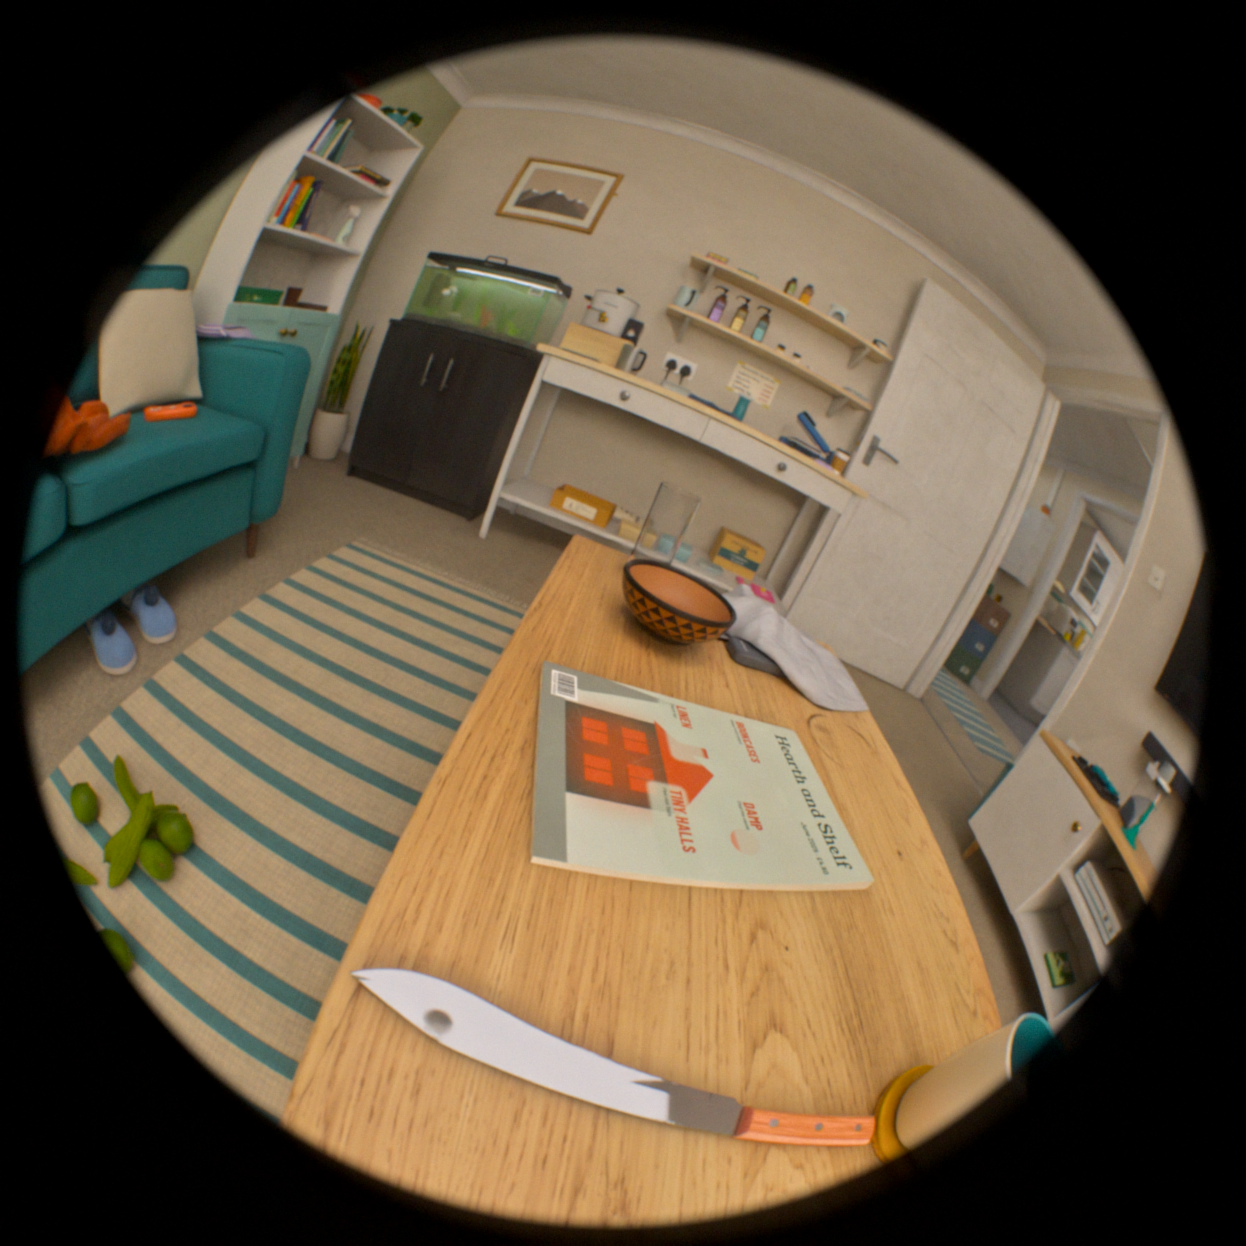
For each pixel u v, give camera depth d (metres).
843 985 0.238
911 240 1.465
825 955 0.261
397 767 0.806
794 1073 0.171
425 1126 0.101
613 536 1.899
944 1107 0.097
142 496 0.534
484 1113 0.119
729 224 1.618
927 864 0.385
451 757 0.309
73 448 0.322
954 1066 0.123
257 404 0.860
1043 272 0.922
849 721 0.610
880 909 0.314
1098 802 0.706
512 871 0.252
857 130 0.834
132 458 0.480
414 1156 0.083
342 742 0.790
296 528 1.357
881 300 1.682
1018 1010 0.594
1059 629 3.377
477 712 0.358
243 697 0.742
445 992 0.166
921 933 0.296
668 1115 0.136
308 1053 0.108
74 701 0.442
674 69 0.818
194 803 0.511
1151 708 0.798
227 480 0.833
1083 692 1.193
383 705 0.919
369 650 1.041
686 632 0.534
